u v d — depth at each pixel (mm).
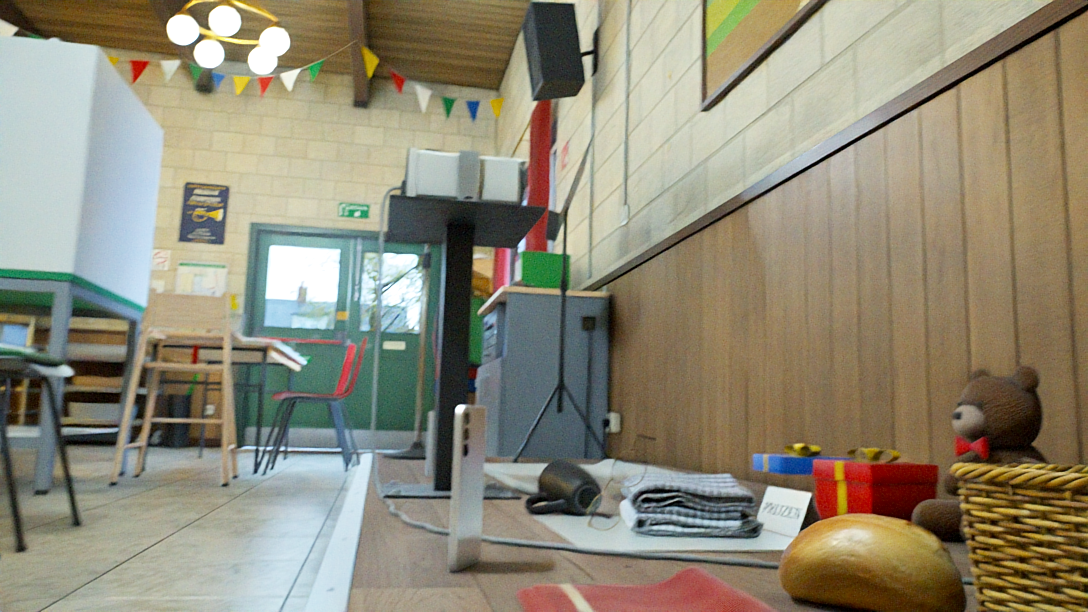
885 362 1727
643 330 3344
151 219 4370
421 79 8430
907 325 1661
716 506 1103
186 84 8011
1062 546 525
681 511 1100
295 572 1820
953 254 1538
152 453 6373
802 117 2156
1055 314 1297
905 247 1682
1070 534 518
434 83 8509
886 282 1740
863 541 665
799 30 2199
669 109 3209
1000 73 1445
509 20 7122
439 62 8011
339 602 660
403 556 894
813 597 704
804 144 2138
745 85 2521
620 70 3951
